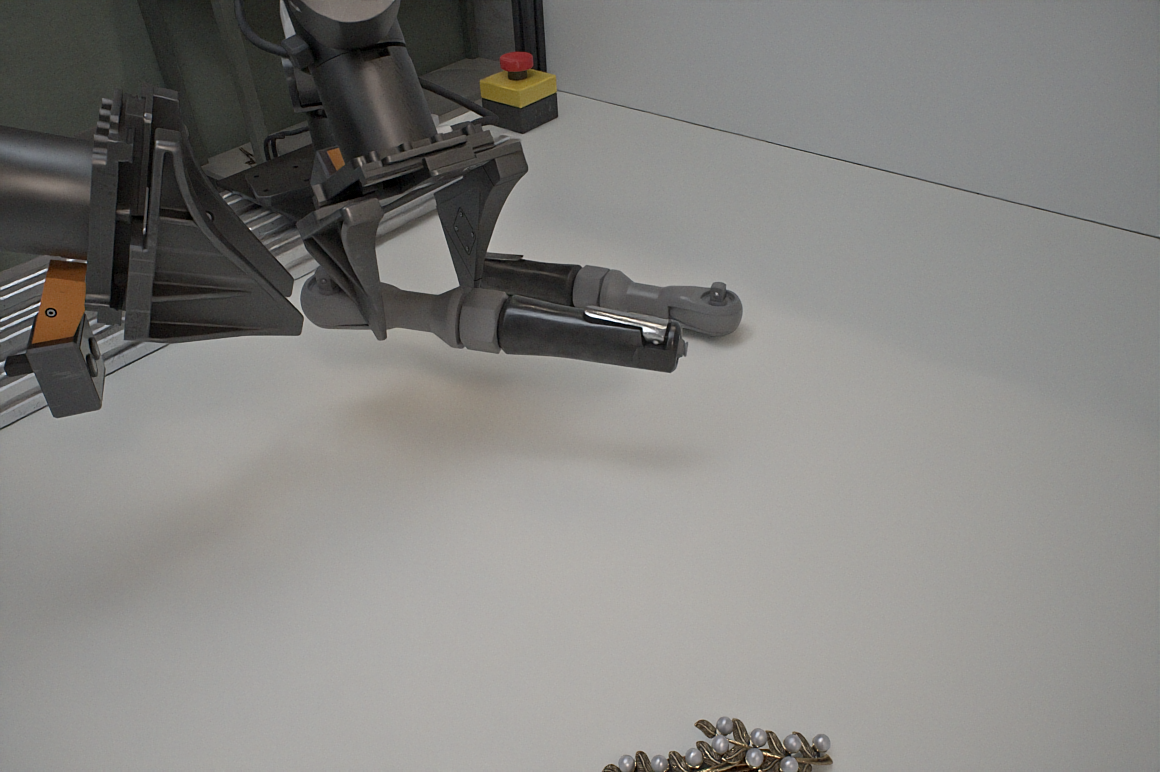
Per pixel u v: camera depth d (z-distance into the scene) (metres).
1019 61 0.793
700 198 0.895
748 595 0.491
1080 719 0.424
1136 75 0.741
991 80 0.817
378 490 0.571
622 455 0.589
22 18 2.271
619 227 0.851
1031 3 0.764
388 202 0.541
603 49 1.091
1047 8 0.758
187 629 0.489
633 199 0.899
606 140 1.028
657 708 0.438
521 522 0.543
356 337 0.716
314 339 0.717
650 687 0.447
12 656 0.479
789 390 0.637
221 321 0.442
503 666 0.461
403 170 0.465
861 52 0.883
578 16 1.091
